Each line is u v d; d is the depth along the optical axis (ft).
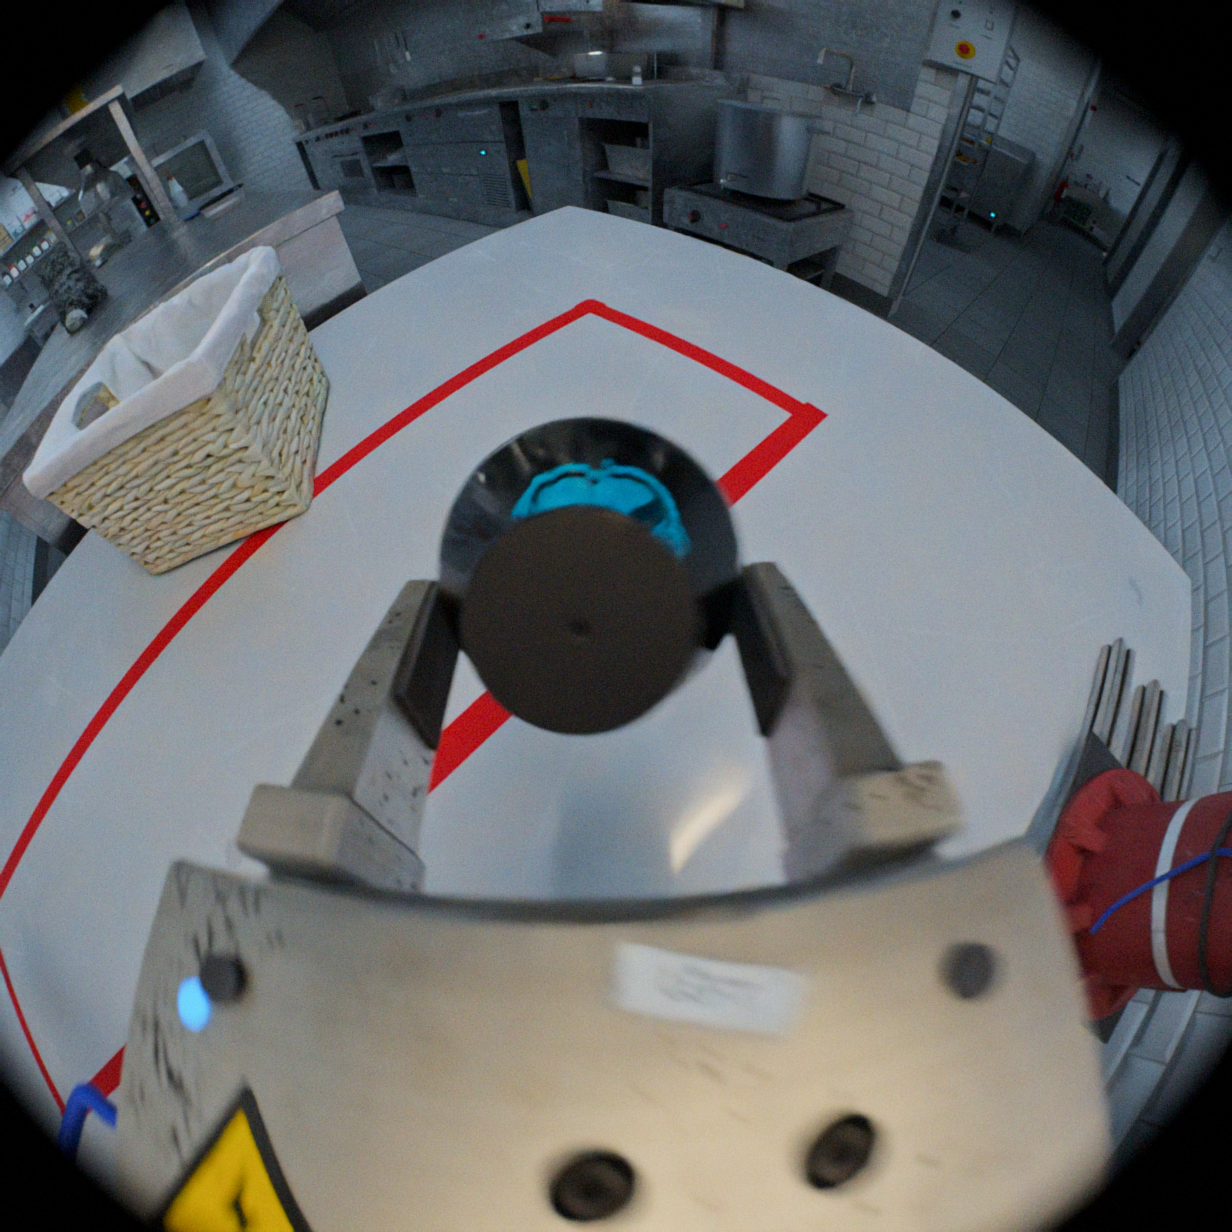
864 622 1.124
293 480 1.267
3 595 3.351
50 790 0.974
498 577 0.186
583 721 0.203
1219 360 1.838
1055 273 7.908
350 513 1.353
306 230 1.584
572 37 4.286
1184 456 2.397
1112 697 0.876
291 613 1.217
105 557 1.410
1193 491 2.131
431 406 1.535
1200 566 1.814
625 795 0.990
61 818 0.934
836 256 5.110
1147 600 1.089
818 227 4.218
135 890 0.863
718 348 1.604
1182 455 2.439
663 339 1.634
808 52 2.901
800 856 0.228
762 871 0.903
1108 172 8.506
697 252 2.005
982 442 1.397
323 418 1.575
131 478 0.916
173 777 1.016
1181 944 0.320
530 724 0.204
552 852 0.945
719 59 3.655
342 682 1.123
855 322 1.712
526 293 1.855
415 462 1.421
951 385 1.537
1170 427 2.803
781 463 1.348
